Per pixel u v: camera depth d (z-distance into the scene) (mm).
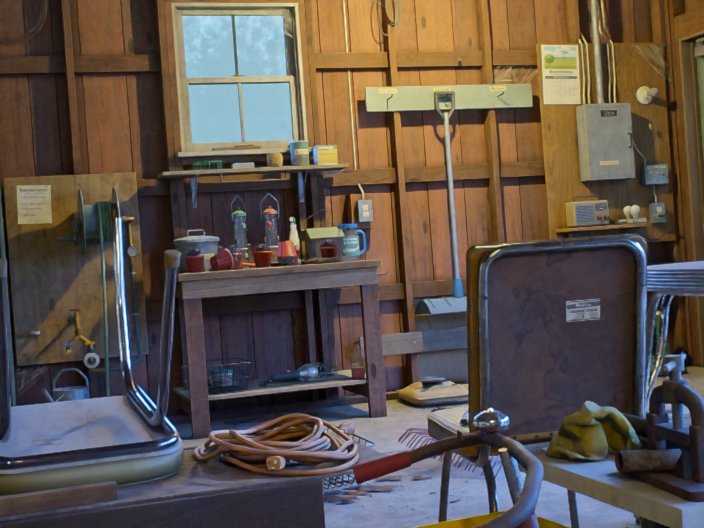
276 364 6228
